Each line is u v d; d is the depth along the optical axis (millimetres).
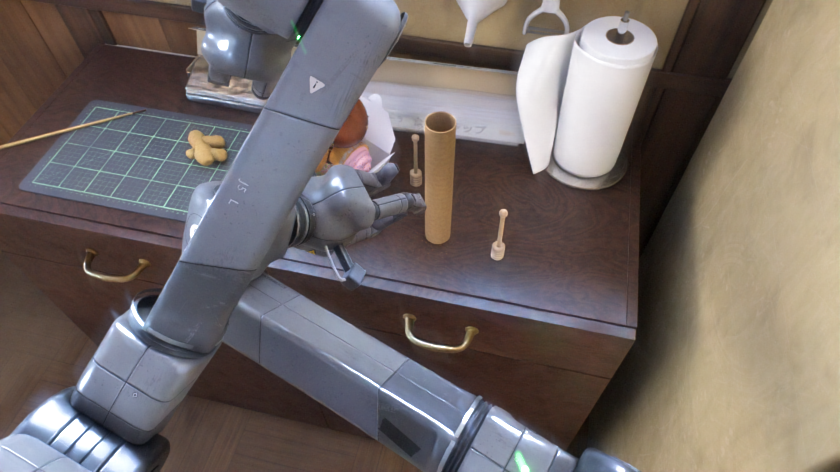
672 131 1095
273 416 1628
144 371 450
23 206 990
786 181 673
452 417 494
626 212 970
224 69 524
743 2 879
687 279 962
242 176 424
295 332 525
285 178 430
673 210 1122
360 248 931
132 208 981
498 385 1066
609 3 934
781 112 721
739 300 742
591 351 888
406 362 542
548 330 869
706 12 904
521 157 1047
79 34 1254
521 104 939
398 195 694
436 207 862
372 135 977
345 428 1494
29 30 1287
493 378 1047
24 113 1535
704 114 1049
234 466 1549
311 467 1546
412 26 1052
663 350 1021
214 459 1560
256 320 533
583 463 447
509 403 1120
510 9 982
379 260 917
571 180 1004
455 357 1015
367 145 992
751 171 780
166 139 1079
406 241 939
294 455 1564
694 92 1017
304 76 407
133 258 1003
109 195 999
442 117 773
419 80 1073
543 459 453
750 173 782
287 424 1614
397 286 891
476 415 486
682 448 844
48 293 1228
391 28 407
